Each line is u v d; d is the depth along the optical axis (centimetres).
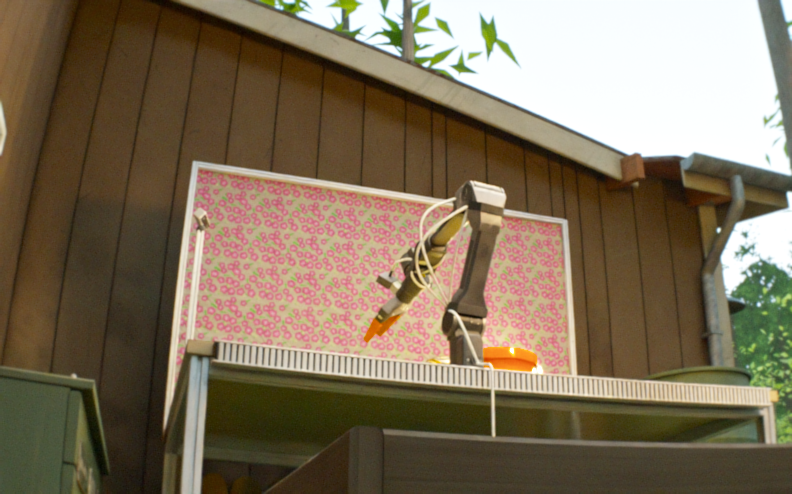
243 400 195.3
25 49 266.3
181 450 251.8
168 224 342.6
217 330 274.2
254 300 282.3
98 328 317.0
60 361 307.2
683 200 432.5
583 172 418.3
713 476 43.6
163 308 328.5
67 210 330.9
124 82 360.9
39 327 309.4
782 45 777.6
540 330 311.6
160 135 356.6
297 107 382.7
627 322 392.2
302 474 48.2
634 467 42.4
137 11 376.9
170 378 261.7
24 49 265.4
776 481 44.7
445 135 401.6
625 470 42.1
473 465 39.8
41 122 327.9
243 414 209.3
